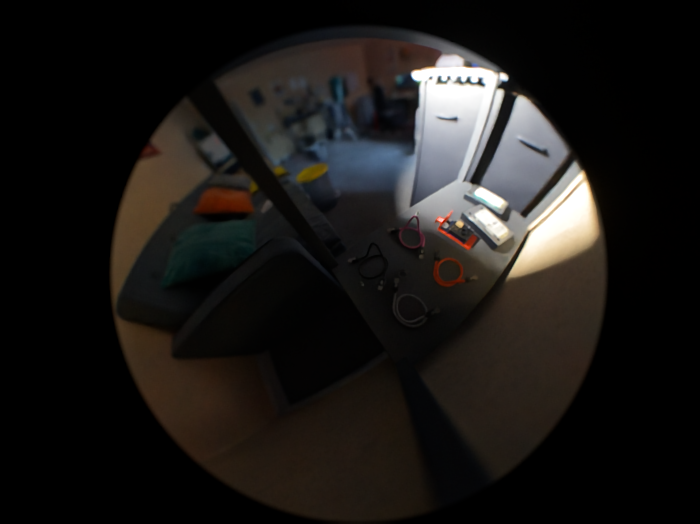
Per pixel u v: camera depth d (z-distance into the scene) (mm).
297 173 2014
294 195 698
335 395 417
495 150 251
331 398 404
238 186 905
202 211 535
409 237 342
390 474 55
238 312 319
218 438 186
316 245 255
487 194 319
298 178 950
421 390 100
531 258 188
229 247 402
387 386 258
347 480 60
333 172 1632
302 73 1376
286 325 578
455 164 415
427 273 290
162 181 369
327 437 161
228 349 415
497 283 277
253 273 273
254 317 384
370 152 1739
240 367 504
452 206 358
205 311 257
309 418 294
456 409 89
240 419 314
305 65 1227
